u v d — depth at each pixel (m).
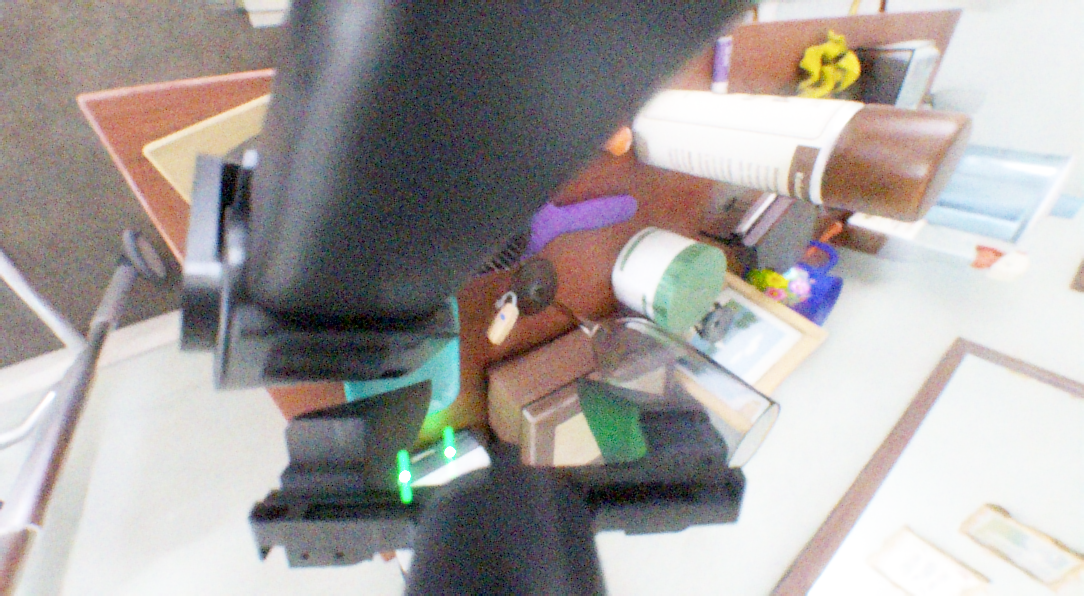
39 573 0.449
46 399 0.458
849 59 0.478
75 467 0.576
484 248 0.093
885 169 0.219
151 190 0.186
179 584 0.432
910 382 0.587
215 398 0.679
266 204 0.077
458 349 0.320
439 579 0.088
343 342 0.111
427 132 0.059
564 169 0.075
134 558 0.459
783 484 0.476
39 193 0.706
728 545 0.426
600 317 0.452
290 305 0.093
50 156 0.695
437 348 0.134
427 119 0.056
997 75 1.134
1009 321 0.678
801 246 0.508
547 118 0.062
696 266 0.374
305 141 0.058
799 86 0.482
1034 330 0.654
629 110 0.065
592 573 0.095
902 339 0.665
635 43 0.054
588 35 0.051
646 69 0.058
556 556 0.092
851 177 0.234
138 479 0.551
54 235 0.741
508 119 0.060
